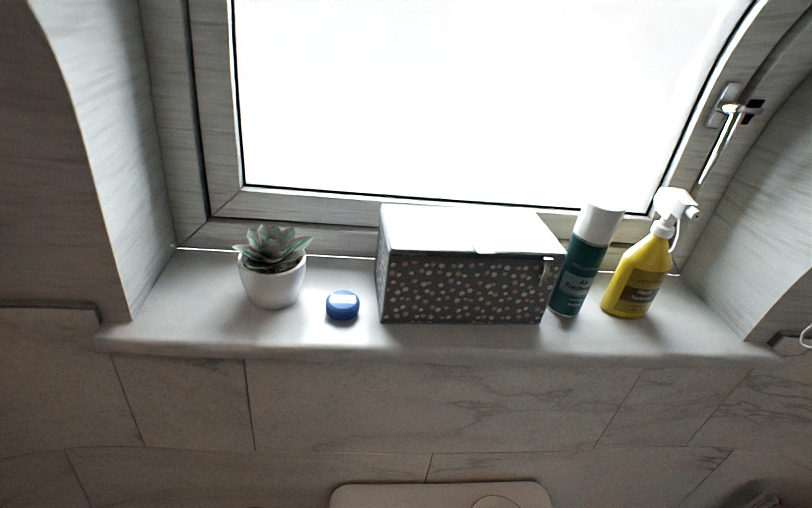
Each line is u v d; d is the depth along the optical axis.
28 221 0.461
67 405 0.615
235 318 0.578
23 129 0.408
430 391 0.651
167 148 0.601
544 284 0.573
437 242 0.556
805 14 0.584
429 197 0.707
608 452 0.792
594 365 0.608
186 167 0.618
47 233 0.471
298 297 0.627
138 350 0.530
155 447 0.687
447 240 0.564
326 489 0.786
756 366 0.641
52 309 0.517
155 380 0.597
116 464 0.704
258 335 0.557
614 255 0.764
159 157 0.603
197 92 0.575
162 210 0.626
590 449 0.779
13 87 0.389
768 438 0.798
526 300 0.610
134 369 0.583
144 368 0.583
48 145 0.418
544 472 0.811
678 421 0.755
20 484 0.699
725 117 0.647
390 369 0.618
